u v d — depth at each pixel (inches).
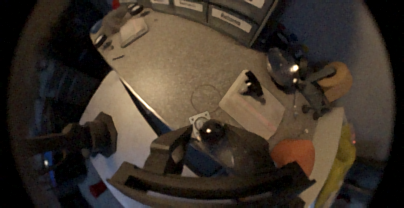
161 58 7.50
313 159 3.96
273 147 6.24
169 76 7.20
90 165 35.93
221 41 7.76
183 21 8.35
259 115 6.01
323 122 6.67
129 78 7.26
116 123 11.36
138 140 11.02
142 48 7.79
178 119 6.67
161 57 7.51
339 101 5.57
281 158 4.77
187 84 7.07
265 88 6.32
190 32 7.99
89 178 33.62
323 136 5.88
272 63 6.92
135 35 7.68
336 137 3.96
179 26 8.20
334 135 4.33
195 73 7.21
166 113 6.74
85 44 56.97
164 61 7.44
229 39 7.82
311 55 6.48
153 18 8.70
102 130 9.55
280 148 5.50
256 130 6.05
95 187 25.79
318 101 6.18
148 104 6.86
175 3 6.77
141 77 7.24
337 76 3.05
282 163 4.38
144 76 7.24
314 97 6.26
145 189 2.31
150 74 7.26
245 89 5.73
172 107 6.81
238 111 6.21
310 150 4.12
